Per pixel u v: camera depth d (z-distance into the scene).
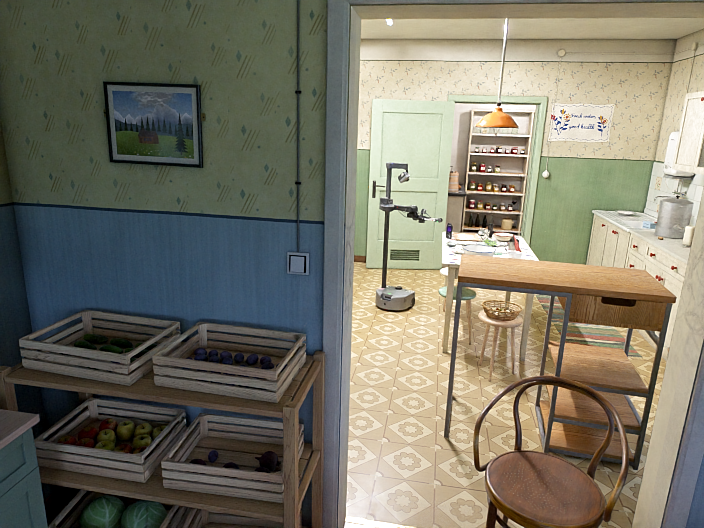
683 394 1.728
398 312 4.843
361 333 4.326
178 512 2.008
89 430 1.907
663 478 1.825
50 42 1.764
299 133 1.690
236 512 1.622
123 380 1.610
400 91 5.964
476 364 3.818
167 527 2.035
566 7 1.500
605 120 5.651
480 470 1.893
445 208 6.123
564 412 2.729
